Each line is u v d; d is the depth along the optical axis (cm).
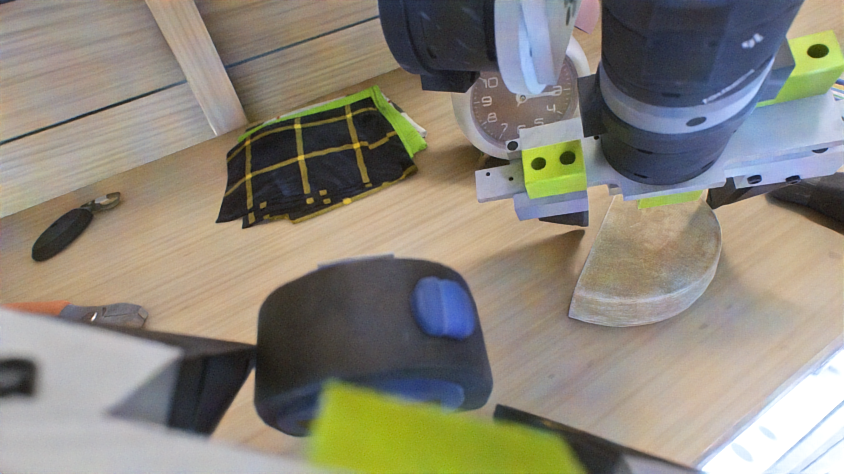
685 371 23.6
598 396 23.3
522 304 28.4
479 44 15.6
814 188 29.3
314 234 37.0
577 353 25.3
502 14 13.7
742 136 20.5
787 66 16.1
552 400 23.5
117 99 50.9
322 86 62.2
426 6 15.5
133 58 49.5
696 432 21.3
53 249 40.1
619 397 23.1
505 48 14.4
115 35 47.6
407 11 15.9
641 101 15.9
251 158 44.1
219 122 53.9
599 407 22.9
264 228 38.7
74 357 5.9
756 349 23.8
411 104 52.1
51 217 45.7
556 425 11.1
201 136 57.7
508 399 23.9
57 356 5.8
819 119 19.5
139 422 6.0
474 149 42.8
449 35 15.8
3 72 44.7
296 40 57.2
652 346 24.9
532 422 11.1
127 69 49.8
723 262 28.4
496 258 31.7
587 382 23.9
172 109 54.3
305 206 39.3
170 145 56.4
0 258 41.6
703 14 10.9
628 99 16.7
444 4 15.1
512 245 32.4
